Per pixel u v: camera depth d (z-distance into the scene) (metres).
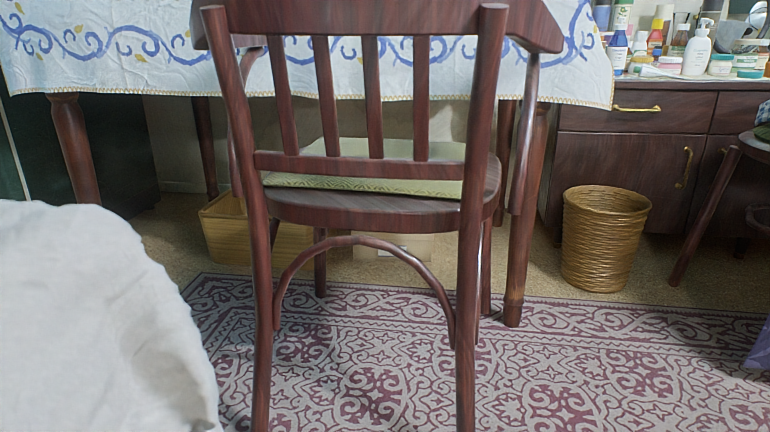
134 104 1.884
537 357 1.161
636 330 1.258
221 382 1.089
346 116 2.011
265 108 2.049
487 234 1.189
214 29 0.665
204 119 1.875
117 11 1.055
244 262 1.587
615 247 1.358
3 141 1.357
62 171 1.561
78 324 0.386
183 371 0.429
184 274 1.546
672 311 1.336
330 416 0.996
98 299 0.404
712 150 1.463
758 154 1.158
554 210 1.599
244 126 0.737
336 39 1.012
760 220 1.517
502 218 1.858
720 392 1.057
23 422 0.324
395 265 1.593
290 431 0.962
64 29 1.083
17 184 1.406
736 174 1.478
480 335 1.240
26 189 1.446
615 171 1.525
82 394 0.364
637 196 1.440
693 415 0.998
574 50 0.954
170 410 0.448
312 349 1.192
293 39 1.028
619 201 1.492
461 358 0.821
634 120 1.462
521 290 1.228
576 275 1.443
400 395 1.049
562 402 1.030
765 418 0.992
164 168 2.221
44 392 0.342
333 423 0.980
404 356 1.166
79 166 1.274
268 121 2.068
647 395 1.049
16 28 1.112
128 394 0.423
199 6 0.705
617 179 1.533
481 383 1.082
